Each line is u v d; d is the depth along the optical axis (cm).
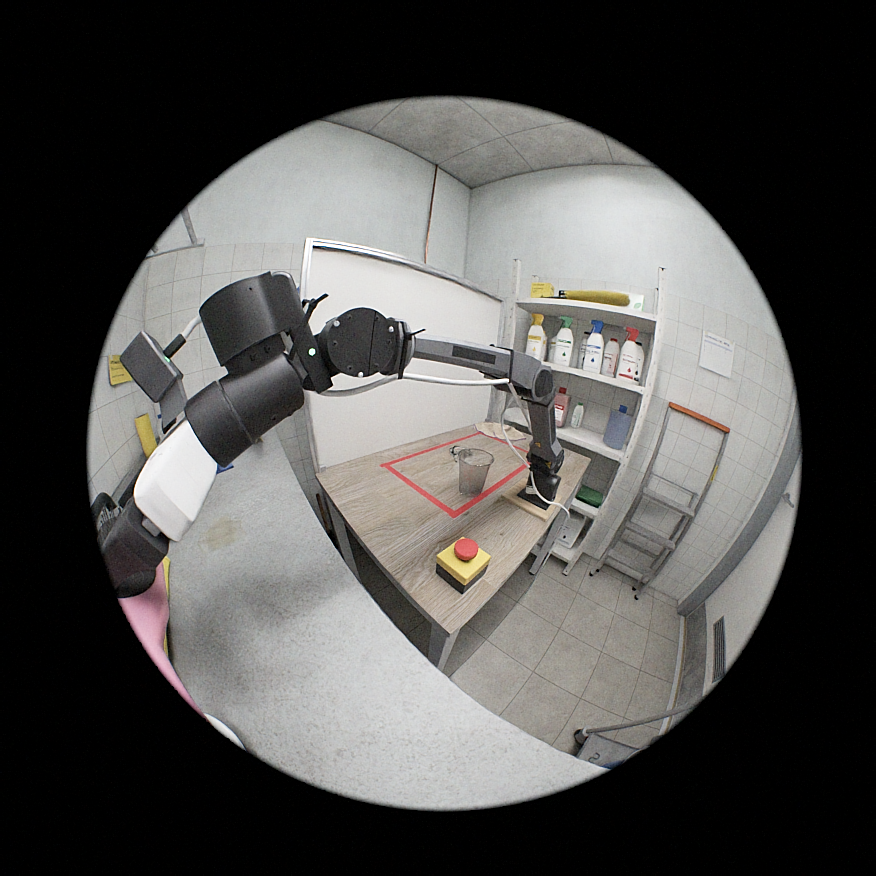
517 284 97.6
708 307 46.9
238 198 28.8
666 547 83.3
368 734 9.8
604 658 67.7
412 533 46.7
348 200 66.3
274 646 15.9
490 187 96.4
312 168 40.9
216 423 9.4
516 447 94.3
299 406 15.4
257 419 12.0
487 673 71.1
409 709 13.2
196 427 8.4
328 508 67.5
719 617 39.5
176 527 5.1
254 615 18.4
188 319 45.0
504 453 87.7
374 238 89.9
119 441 20.8
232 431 10.5
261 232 49.2
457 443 92.9
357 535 44.8
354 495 56.3
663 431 84.7
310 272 40.3
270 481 45.7
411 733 10.7
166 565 16.1
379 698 13.9
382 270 53.5
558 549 127.8
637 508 107.1
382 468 70.1
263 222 46.5
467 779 5.8
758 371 33.9
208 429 9.0
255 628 16.8
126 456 24.2
